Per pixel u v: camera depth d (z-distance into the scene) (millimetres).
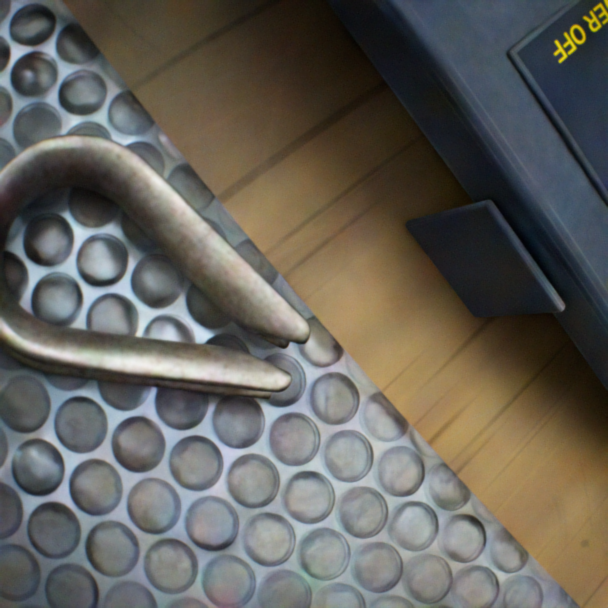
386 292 154
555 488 166
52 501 116
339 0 118
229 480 133
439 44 118
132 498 124
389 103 160
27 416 116
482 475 158
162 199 119
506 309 150
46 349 106
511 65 127
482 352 162
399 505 148
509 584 158
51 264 122
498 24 125
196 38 140
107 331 125
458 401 158
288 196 146
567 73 132
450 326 160
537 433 166
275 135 146
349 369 148
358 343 149
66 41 126
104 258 127
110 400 124
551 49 130
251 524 134
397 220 157
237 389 131
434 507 152
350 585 141
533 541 162
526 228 134
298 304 144
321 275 147
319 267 147
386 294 154
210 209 138
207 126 139
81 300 124
